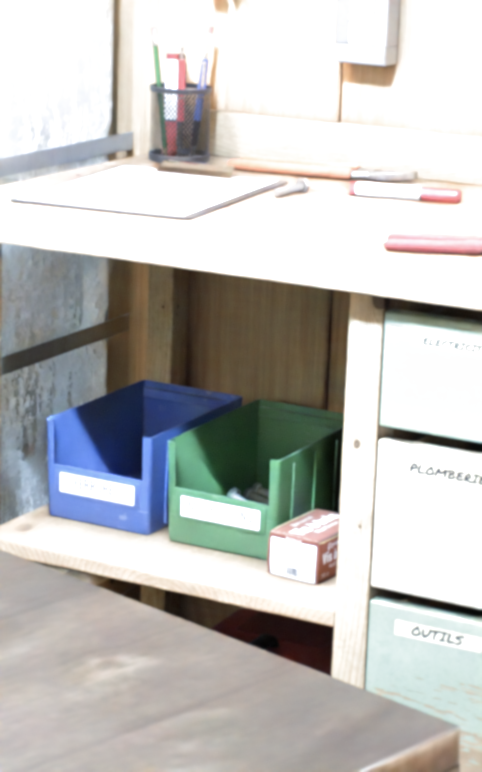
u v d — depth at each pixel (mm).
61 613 1526
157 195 2466
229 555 2466
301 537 2378
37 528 2538
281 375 2866
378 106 2717
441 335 2163
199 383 2931
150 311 2867
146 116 2882
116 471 2716
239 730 1337
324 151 2743
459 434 2177
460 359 2159
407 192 2519
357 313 2209
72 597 1559
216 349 2906
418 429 2198
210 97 2758
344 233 2288
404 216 2407
